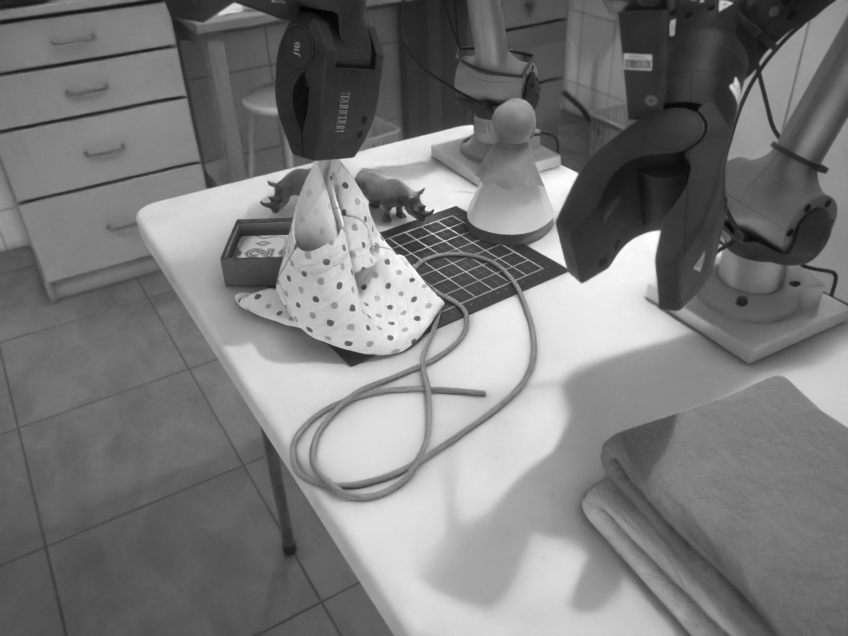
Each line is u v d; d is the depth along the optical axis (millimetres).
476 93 1090
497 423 674
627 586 531
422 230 979
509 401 698
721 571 474
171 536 1513
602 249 535
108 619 1361
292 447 651
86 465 1686
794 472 525
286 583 1413
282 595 1392
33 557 1480
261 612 1363
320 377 736
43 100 1974
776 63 1907
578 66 3367
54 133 2025
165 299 2255
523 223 932
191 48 2547
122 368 1979
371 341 748
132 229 2261
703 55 550
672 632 500
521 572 543
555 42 2609
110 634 1336
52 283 2242
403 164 1169
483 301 835
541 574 541
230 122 2151
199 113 2664
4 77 1903
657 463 535
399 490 611
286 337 794
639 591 527
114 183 2172
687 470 528
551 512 588
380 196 985
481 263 904
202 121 2683
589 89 3352
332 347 772
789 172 707
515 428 668
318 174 747
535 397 702
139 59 2049
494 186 928
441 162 1171
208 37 2011
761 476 522
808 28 1808
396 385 723
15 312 2219
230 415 1812
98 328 2137
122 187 2187
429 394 698
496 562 551
